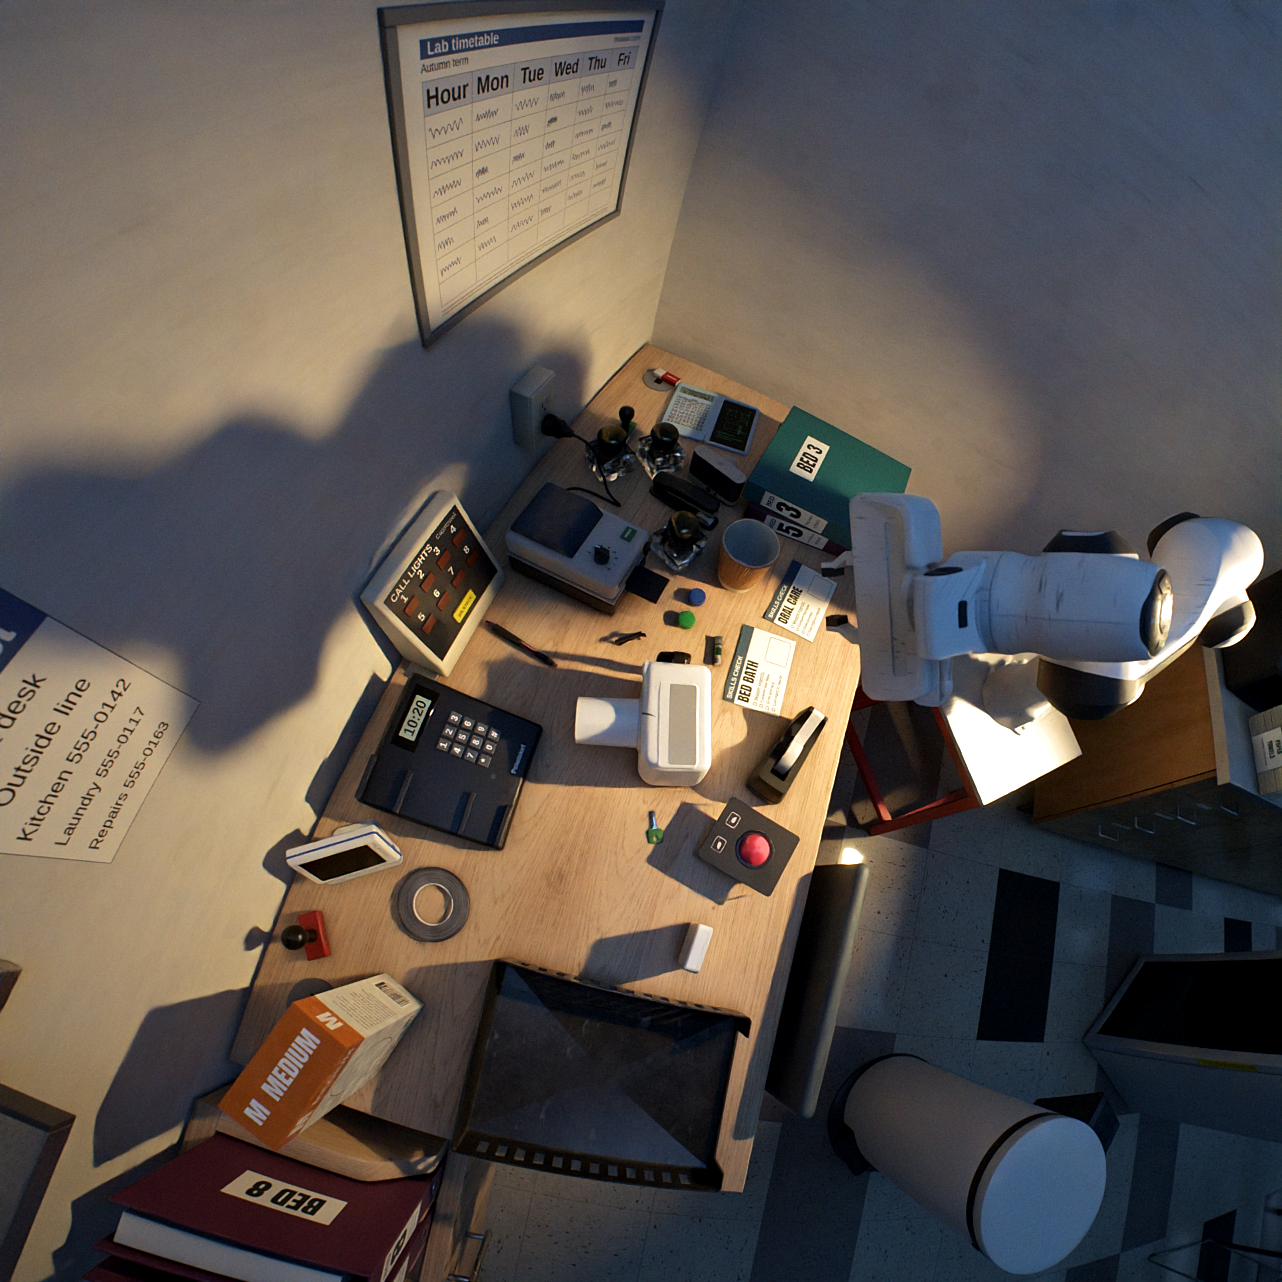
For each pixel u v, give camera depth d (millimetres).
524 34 272
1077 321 936
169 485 206
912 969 1567
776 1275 997
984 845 1867
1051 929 1861
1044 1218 766
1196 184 653
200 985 307
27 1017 136
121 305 131
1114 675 472
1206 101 536
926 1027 1507
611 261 717
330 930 465
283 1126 244
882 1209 1199
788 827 837
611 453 864
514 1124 484
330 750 513
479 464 661
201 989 308
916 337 1037
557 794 688
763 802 833
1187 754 1382
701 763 687
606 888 673
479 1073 491
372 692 586
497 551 761
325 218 230
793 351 1106
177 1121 259
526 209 445
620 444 852
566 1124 515
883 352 1081
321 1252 235
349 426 371
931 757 1904
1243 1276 1567
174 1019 269
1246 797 1280
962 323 991
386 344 367
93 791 190
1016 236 814
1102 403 1086
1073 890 1977
